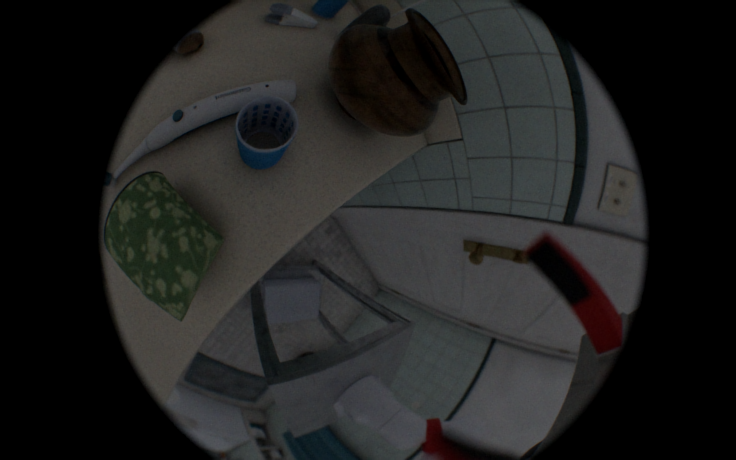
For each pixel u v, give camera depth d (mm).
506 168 245
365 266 1407
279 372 177
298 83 115
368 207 710
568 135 91
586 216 129
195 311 77
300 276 836
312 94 133
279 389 151
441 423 162
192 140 59
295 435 155
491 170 275
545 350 400
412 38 54
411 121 128
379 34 60
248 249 124
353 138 189
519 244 334
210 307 92
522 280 397
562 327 290
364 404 235
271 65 83
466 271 578
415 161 403
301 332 1012
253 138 106
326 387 227
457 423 145
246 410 498
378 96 98
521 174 225
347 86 94
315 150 157
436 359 843
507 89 131
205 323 84
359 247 1194
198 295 83
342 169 188
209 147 76
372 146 215
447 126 267
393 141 245
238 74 63
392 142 244
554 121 100
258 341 230
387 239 857
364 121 135
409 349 992
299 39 83
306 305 777
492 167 269
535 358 445
